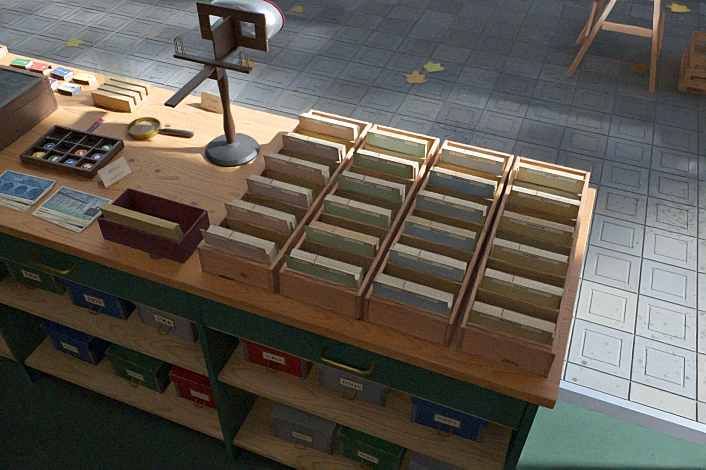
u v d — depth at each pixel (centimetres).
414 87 340.2
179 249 131.5
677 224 264.6
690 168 292.0
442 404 129.9
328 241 127.9
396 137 148.3
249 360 162.2
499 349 114.3
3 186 151.2
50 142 163.9
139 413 199.1
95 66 352.6
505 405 122.5
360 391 153.1
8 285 180.4
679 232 261.1
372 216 130.9
